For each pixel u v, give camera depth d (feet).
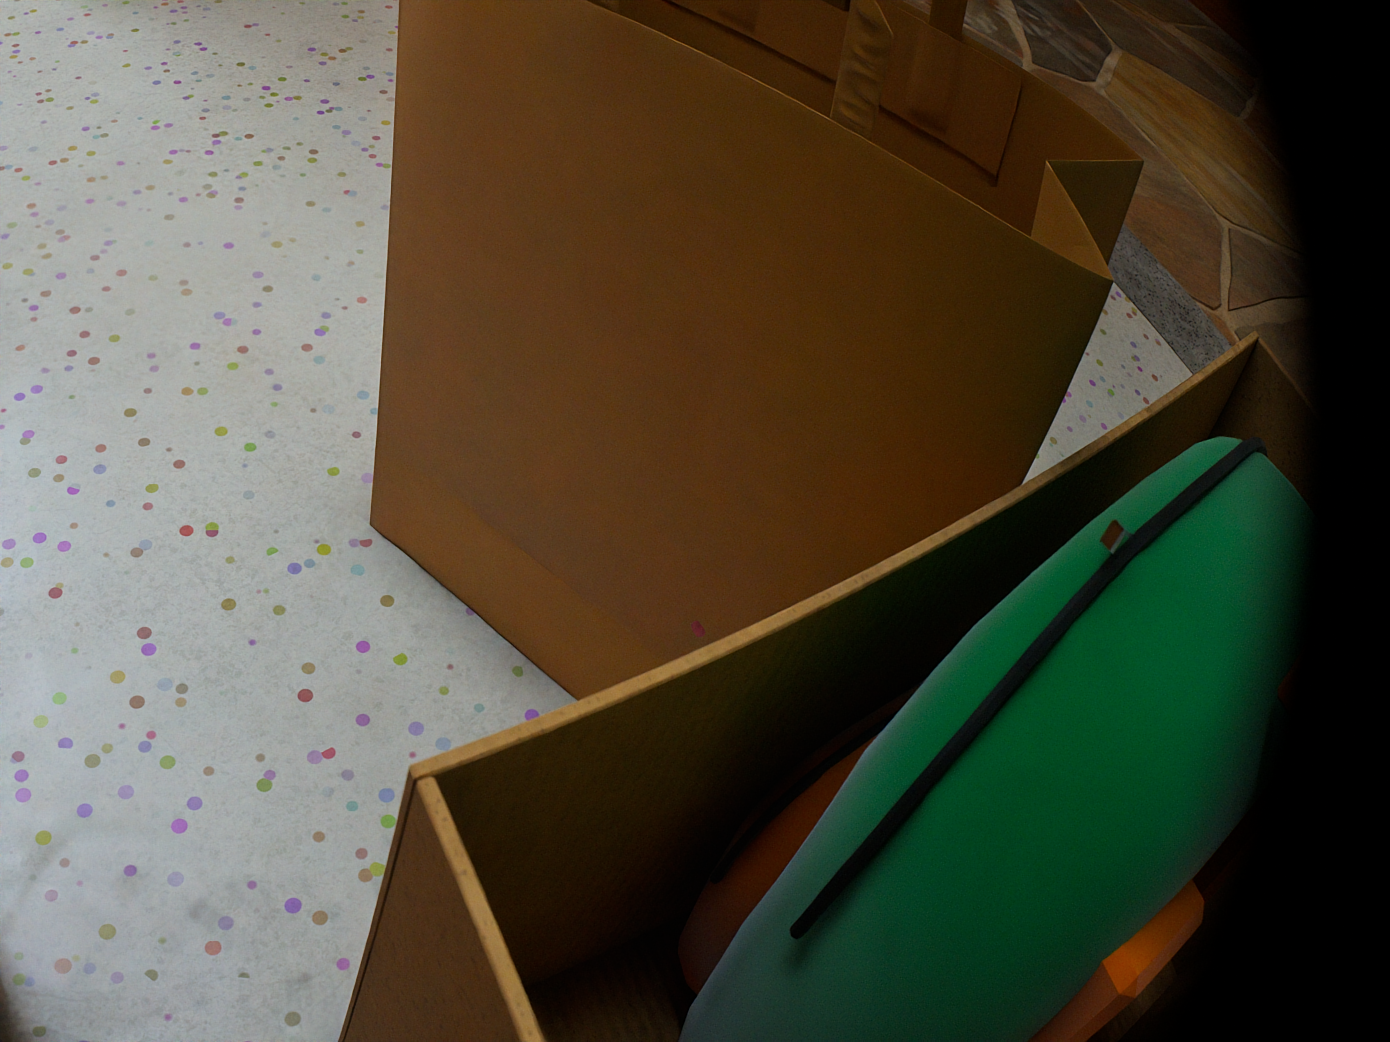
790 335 1.184
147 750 2.026
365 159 3.128
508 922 1.261
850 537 1.226
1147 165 2.656
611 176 1.319
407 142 1.636
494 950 0.765
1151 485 0.696
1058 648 0.659
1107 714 0.593
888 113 1.283
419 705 1.988
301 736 1.992
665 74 1.159
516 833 1.035
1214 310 2.153
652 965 1.544
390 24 3.654
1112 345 2.168
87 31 3.883
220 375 2.634
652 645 1.705
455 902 0.826
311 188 3.064
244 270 2.872
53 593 2.297
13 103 3.608
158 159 3.264
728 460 1.373
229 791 1.943
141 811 1.945
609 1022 1.499
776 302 1.181
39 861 1.909
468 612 2.101
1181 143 2.719
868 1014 0.779
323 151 3.180
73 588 2.297
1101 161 0.894
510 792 0.954
